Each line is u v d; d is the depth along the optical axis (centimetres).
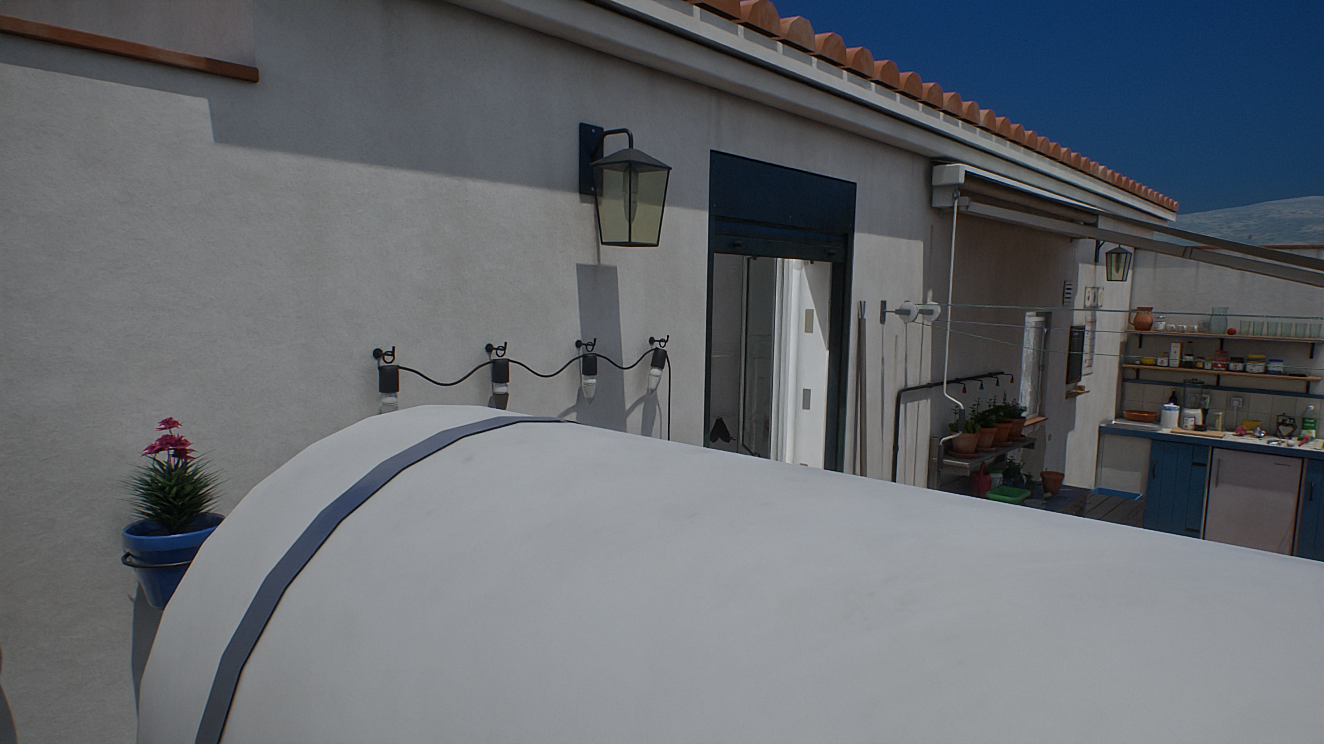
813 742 32.8
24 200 128.7
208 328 150.5
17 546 132.2
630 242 203.2
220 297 151.5
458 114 185.6
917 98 327.8
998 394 467.2
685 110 243.2
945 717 31.6
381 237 174.4
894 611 36.5
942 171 362.6
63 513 136.5
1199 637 31.8
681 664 37.9
